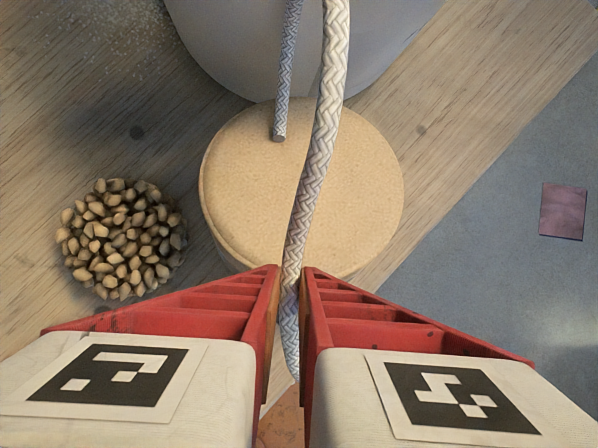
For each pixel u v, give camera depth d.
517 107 0.326
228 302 0.086
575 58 0.333
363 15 0.172
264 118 0.206
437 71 0.321
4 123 0.290
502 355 0.061
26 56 0.293
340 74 0.096
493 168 1.259
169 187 0.298
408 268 1.220
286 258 0.126
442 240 1.233
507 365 0.057
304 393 0.082
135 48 0.300
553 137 1.282
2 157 0.288
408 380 0.050
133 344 0.056
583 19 0.335
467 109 0.322
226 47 0.224
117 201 0.255
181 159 0.300
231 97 0.305
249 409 0.053
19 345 0.284
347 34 0.096
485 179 1.255
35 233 0.288
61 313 0.287
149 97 0.300
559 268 1.263
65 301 0.288
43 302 0.287
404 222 0.313
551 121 1.283
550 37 0.331
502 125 0.324
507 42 0.328
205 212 0.186
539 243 1.261
